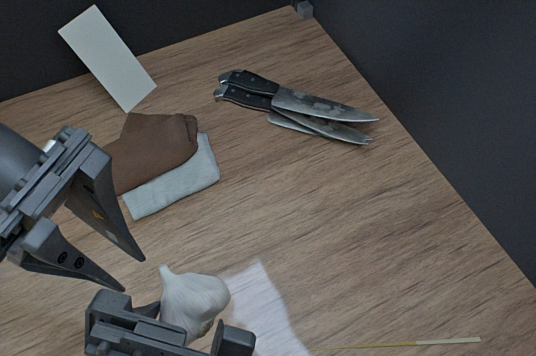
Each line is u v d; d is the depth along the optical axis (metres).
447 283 0.732
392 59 0.839
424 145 0.854
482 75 0.652
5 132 0.289
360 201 0.808
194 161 0.827
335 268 0.744
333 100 0.929
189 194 0.809
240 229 0.779
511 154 0.661
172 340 0.258
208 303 0.357
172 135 0.846
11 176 0.278
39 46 0.865
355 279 0.734
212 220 0.788
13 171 0.279
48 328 0.692
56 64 0.912
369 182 0.829
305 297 0.719
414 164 0.850
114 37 0.879
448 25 0.675
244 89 0.908
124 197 0.802
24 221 0.280
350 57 0.978
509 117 0.637
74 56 0.917
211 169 0.810
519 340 0.687
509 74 0.607
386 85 0.892
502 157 0.680
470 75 0.674
